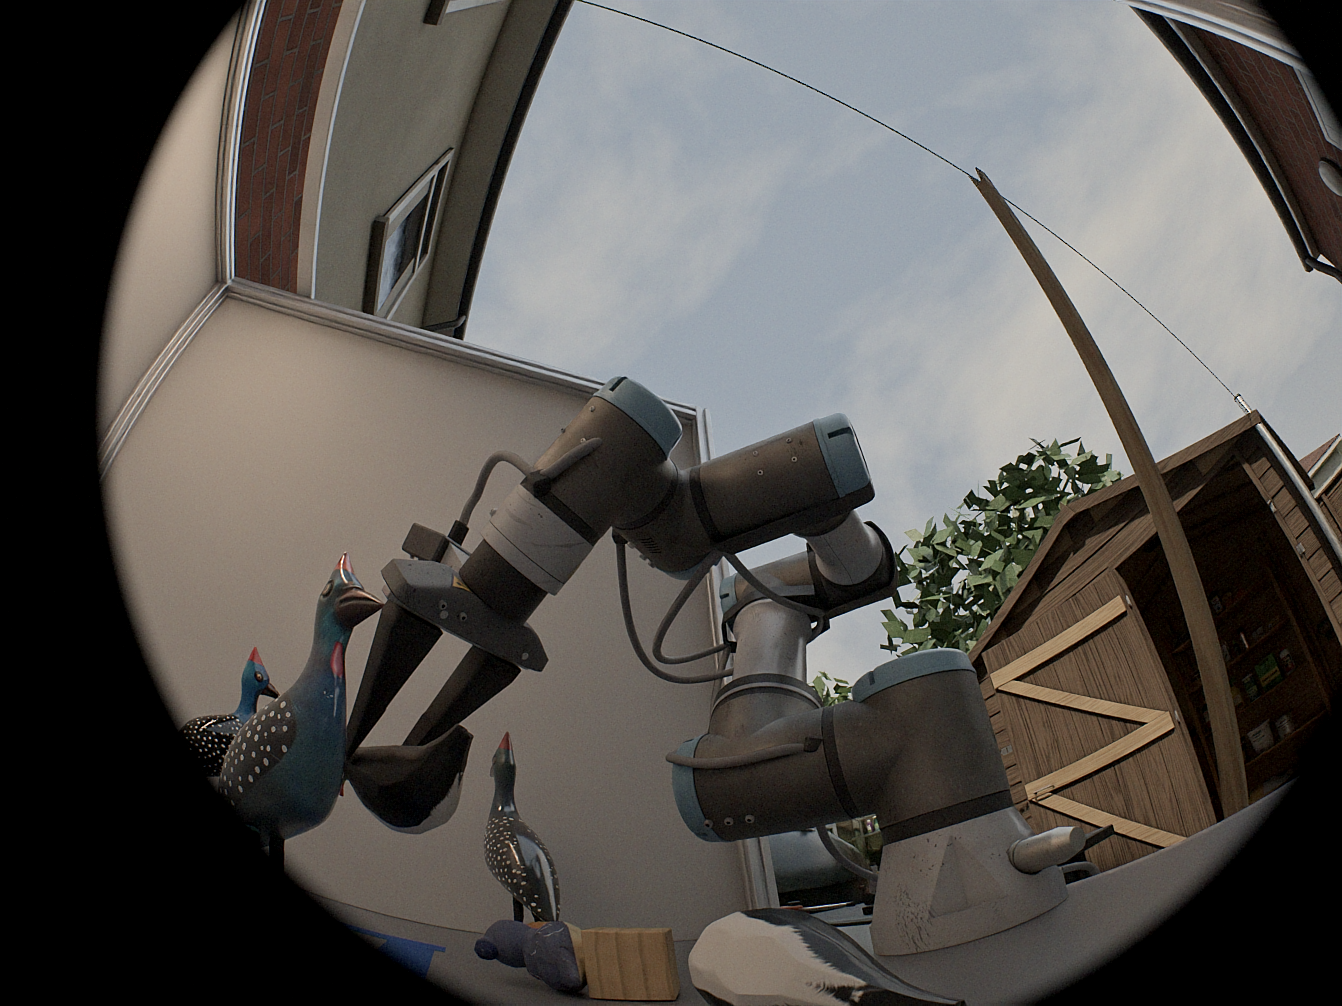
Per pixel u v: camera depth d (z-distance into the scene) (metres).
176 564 0.437
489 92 3.399
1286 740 2.128
